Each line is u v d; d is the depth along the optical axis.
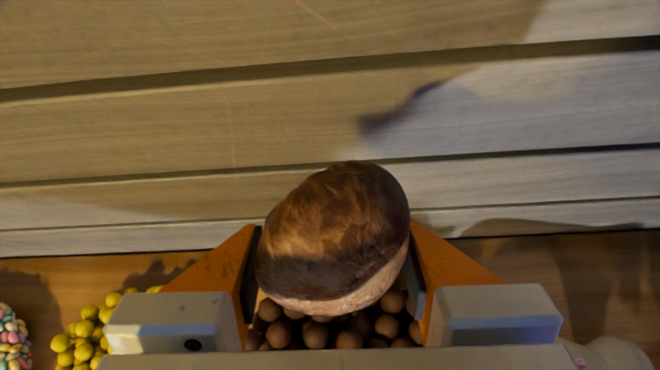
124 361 0.073
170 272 0.388
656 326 0.328
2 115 0.162
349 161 0.104
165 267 0.390
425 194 0.249
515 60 0.140
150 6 0.114
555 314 0.082
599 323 0.334
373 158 0.204
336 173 0.099
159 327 0.082
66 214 0.270
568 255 0.358
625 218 0.301
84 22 0.119
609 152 0.204
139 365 0.072
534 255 0.361
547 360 0.072
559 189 0.246
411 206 0.268
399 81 0.148
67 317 0.380
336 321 0.287
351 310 0.114
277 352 0.075
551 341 0.084
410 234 0.122
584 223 0.310
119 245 0.342
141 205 0.257
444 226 0.309
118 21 0.119
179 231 0.308
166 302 0.087
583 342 0.329
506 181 0.233
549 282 0.350
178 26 0.121
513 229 0.321
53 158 0.197
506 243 0.367
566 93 0.156
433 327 0.092
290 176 0.221
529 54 0.140
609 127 0.180
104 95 0.152
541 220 0.301
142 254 0.398
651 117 0.173
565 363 0.071
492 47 0.143
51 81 0.143
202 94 0.153
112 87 0.153
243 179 0.224
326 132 0.180
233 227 0.302
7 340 0.345
